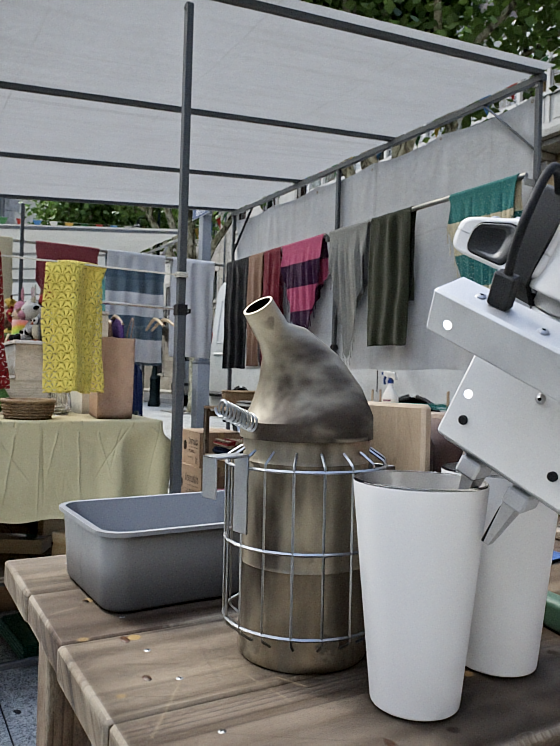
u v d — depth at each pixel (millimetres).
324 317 4515
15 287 11073
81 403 2389
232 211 5662
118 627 569
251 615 506
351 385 512
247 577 512
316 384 497
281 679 479
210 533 638
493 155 3280
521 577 482
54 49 2562
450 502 409
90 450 2063
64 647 524
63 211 19924
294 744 394
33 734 1850
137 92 3050
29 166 4117
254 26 2477
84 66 2740
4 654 2367
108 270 5133
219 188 4911
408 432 551
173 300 5393
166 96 3114
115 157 4023
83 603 625
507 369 329
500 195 3097
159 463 2171
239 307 5355
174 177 4551
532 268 368
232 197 5258
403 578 416
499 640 487
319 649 478
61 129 3455
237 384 8912
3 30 2402
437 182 3609
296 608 487
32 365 2513
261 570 497
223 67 2795
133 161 4132
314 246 4444
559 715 438
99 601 609
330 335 4445
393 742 399
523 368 322
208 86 3008
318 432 484
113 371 2165
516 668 489
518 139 3151
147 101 3170
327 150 4113
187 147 2170
